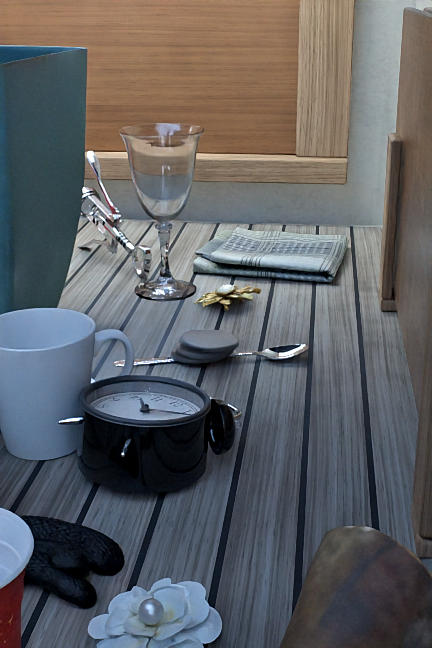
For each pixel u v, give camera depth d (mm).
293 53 1288
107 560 553
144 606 488
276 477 667
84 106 947
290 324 964
